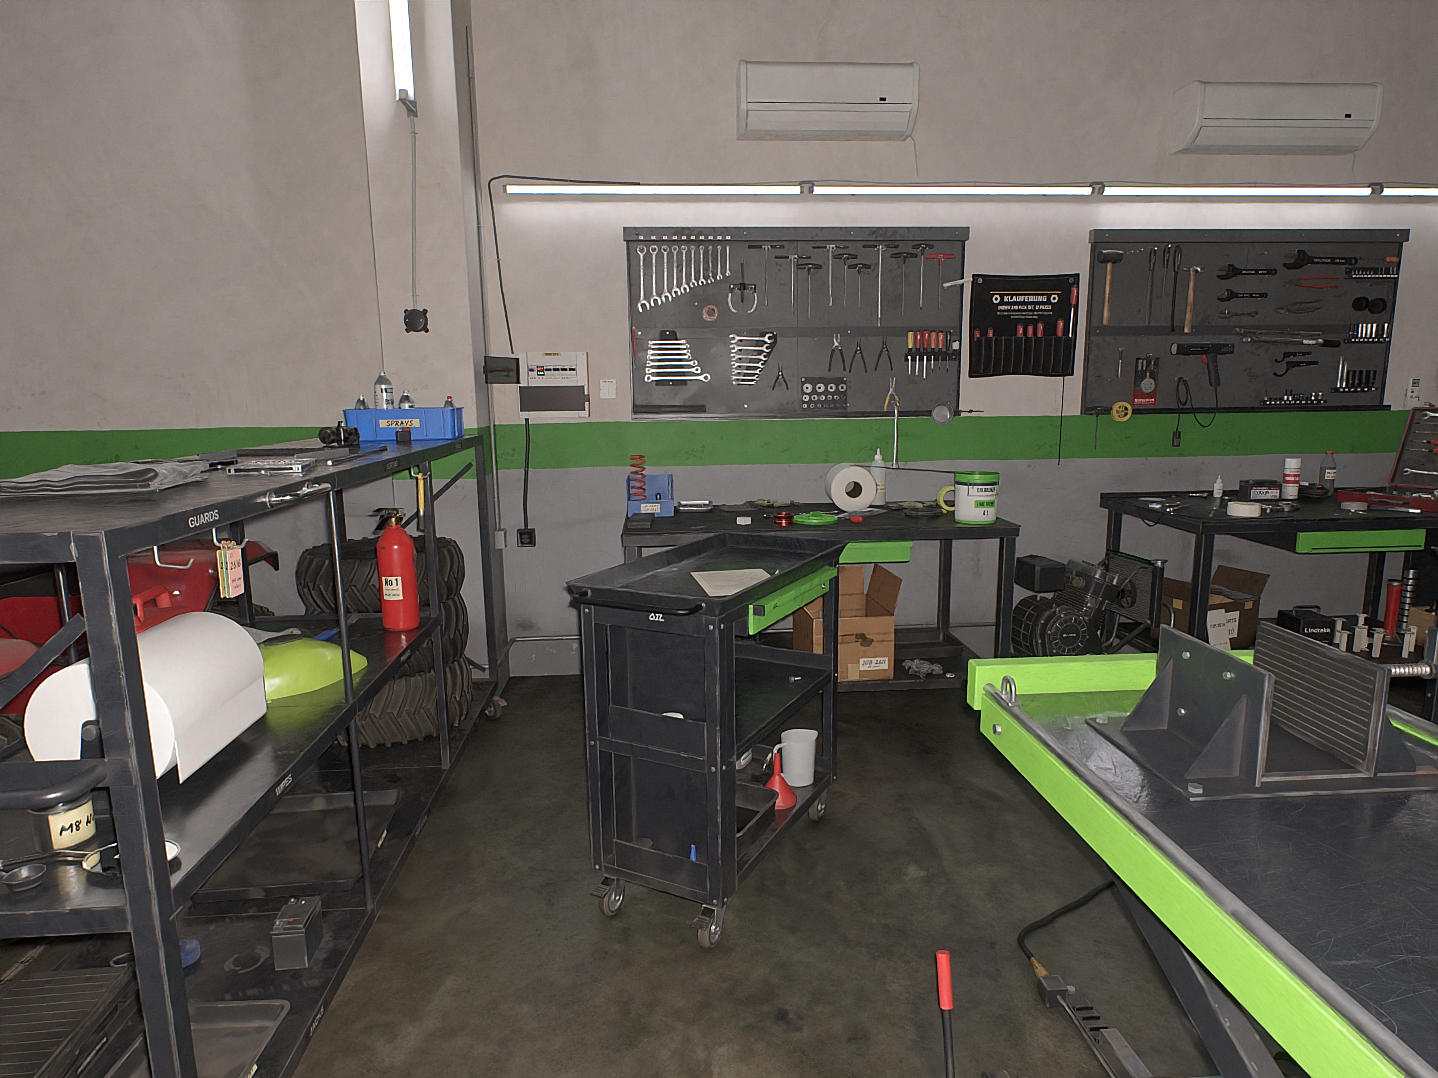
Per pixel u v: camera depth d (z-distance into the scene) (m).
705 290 4.026
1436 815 1.156
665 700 2.226
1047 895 2.404
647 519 3.557
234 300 3.910
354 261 3.916
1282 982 0.845
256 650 1.862
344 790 2.762
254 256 3.883
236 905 2.147
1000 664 1.622
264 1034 1.708
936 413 4.117
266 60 3.746
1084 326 4.203
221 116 3.772
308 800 2.633
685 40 3.850
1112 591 3.697
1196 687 1.359
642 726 2.167
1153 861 1.064
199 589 3.139
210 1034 1.710
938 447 4.259
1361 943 0.895
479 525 3.668
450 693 3.196
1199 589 3.596
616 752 2.218
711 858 2.133
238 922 2.077
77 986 1.717
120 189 3.796
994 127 4.009
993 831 2.753
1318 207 4.181
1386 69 4.087
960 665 3.762
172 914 1.256
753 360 4.095
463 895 2.440
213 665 1.698
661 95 3.883
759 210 4.001
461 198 3.510
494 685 3.703
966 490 3.513
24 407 3.928
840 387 4.109
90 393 3.937
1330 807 1.181
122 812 1.190
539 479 4.149
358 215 3.883
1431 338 4.338
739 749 2.175
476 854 2.656
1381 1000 0.812
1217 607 3.886
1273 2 3.998
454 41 3.426
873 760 3.289
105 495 1.529
